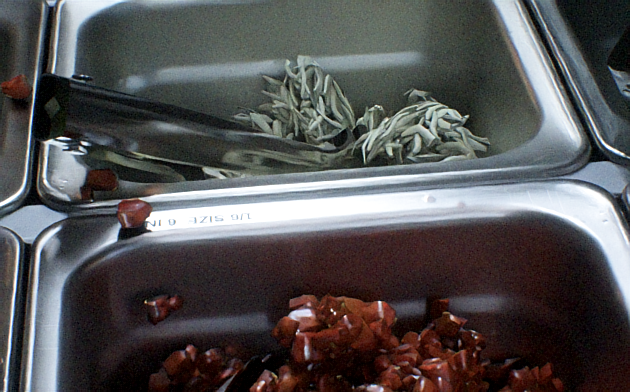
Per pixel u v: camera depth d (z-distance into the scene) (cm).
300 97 64.0
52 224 48.6
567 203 48.8
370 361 47.7
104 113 48.0
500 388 50.3
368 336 44.9
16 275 46.3
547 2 60.4
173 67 63.4
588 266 47.2
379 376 45.1
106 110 48.1
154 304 48.2
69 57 57.9
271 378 46.0
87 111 47.4
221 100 64.1
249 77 63.7
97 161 57.9
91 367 47.6
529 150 51.5
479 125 62.0
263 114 64.5
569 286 48.6
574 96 54.3
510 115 57.5
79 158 52.1
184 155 51.0
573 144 51.6
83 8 61.3
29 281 46.1
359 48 63.8
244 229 48.4
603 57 64.6
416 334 47.4
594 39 64.3
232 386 47.5
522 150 51.5
